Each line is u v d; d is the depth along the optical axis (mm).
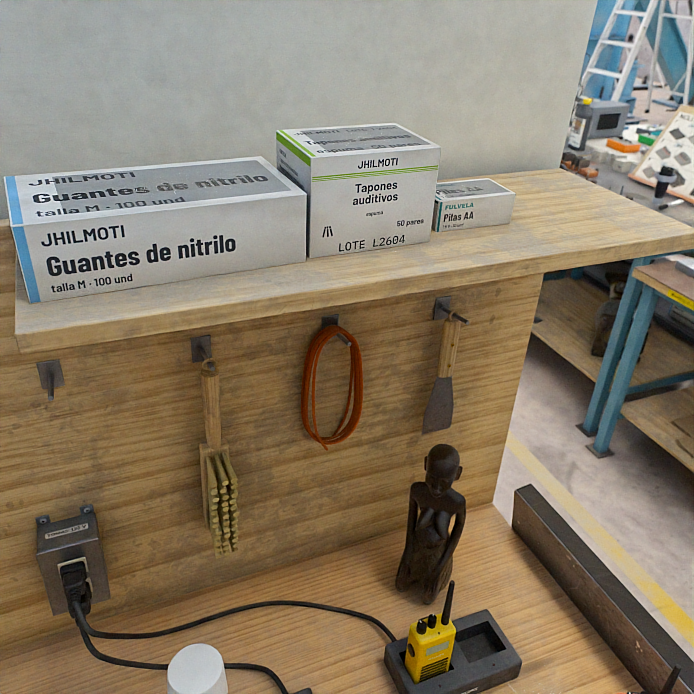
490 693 909
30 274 508
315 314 847
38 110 649
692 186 2662
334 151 584
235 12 672
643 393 3020
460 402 1040
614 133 3558
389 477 1066
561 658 958
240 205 554
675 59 8020
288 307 560
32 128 655
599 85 7784
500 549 1121
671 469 2588
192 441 875
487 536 1144
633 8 7282
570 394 2988
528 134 882
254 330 824
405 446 1043
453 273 611
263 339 836
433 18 753
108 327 507
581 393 2999
